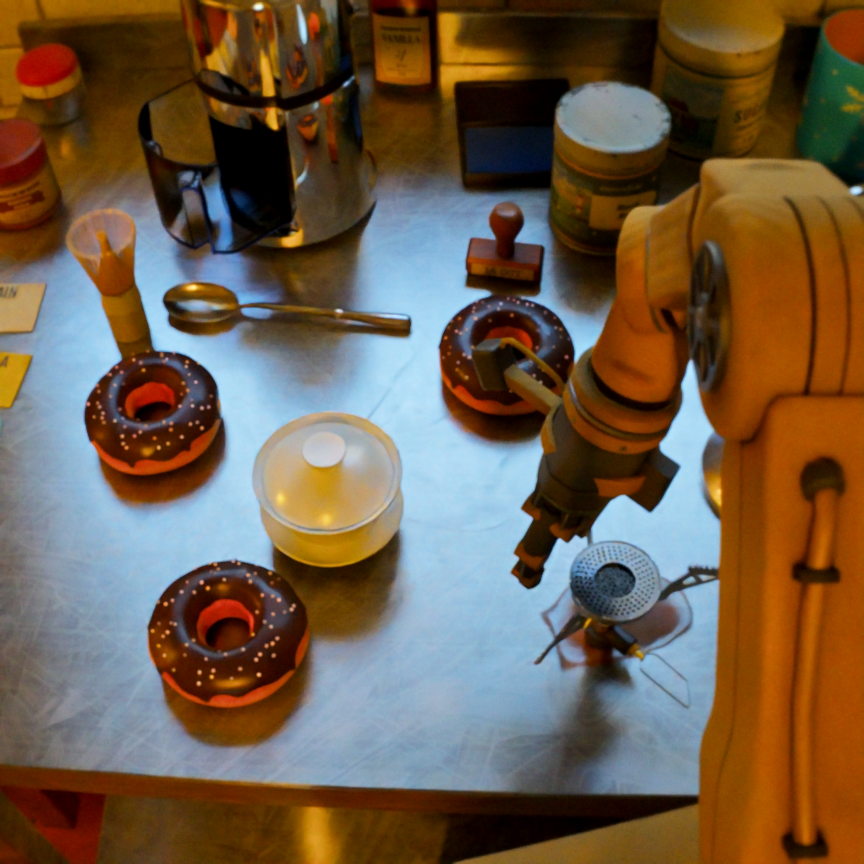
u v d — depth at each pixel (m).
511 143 1.037
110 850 1.420
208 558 0.832
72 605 0.818
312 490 0.770
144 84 1.145
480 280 0.963
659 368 0.570
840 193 0.364
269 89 0.866
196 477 0.872
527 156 1.026
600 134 0.888
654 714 0.744
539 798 0.726
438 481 0.856
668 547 0.812
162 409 0.910
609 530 0.823
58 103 1.096
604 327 0.572
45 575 0.833
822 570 0.312
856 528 0.318
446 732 0.748
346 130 0.922
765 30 0.933
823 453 0.317
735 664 0.356
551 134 1.041
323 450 0.769
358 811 1.431
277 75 0.852
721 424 0.340
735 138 0.997
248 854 1.408
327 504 0.768
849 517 0.318
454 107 1.091
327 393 0.908
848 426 0.316
